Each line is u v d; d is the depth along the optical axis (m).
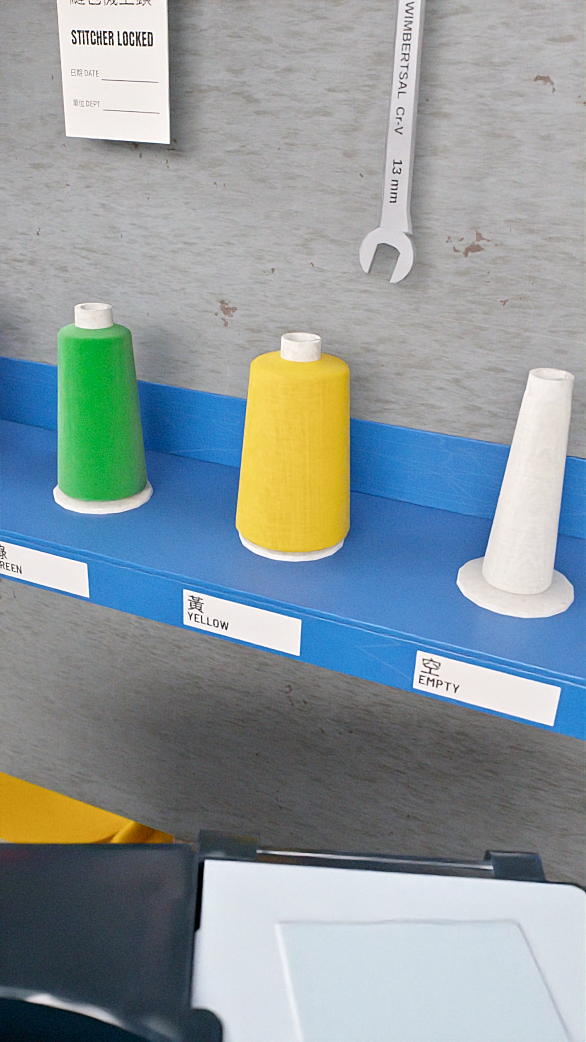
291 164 0.517
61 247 0.600
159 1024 0.288
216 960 0.312
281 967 0.311
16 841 1.316
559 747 0.601
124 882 0.338
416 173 0.492
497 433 0.532
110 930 0.319
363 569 0.489
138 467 0.546
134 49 0.492
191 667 0.705
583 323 0.488
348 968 0.310
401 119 0.454
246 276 0.556
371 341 0.540
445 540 0.525
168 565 0.484
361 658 0.450
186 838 0.789
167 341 0.597
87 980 0.301
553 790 0.617
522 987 0.306
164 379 0.609
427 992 0.303
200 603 0.477
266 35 0.494
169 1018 0.290
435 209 0.495
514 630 0.439
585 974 0.313
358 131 0.495
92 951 0.311
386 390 0.549
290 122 0.508
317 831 0.722
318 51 0.487
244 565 0.488
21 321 0.638
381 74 0.479
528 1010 0.298
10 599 0.757
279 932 0.322
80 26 0.499
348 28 0.476
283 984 0.305
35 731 0.813
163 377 0.609
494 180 0.478
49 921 0.321
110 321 0.514
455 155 0.480
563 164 0.462
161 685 0.727
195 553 0.498
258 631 0.469
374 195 0.506
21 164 0.587
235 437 0.601
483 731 0.620
